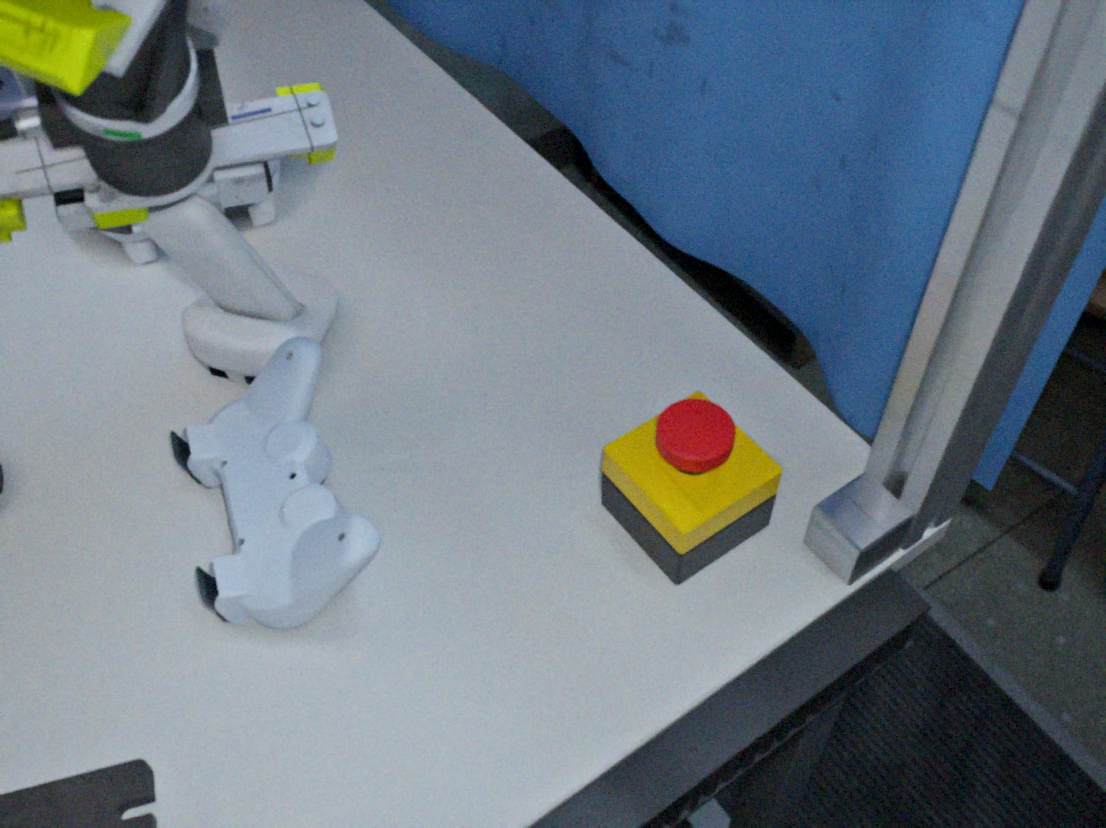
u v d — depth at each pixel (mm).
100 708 560
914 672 1482
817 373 1813
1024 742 1420
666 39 663
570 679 567
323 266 758
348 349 710
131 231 582
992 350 483
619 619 587
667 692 561
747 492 573
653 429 598
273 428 622
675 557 579
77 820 516
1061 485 1457
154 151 460
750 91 638
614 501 613
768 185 672
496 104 1942
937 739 1423
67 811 519
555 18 790
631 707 557
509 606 593
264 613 565
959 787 1384
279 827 522
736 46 625
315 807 528
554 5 783
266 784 535
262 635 585
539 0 796
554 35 802
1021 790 1381
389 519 629
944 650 1501
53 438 669
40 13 361
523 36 843
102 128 437
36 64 363
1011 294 458
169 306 737
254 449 618
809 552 611
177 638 584
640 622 586
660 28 664
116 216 498
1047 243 439
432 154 832
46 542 623
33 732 553
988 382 507
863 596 597
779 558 609
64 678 571
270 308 664
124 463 656
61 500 640
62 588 604
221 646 581
